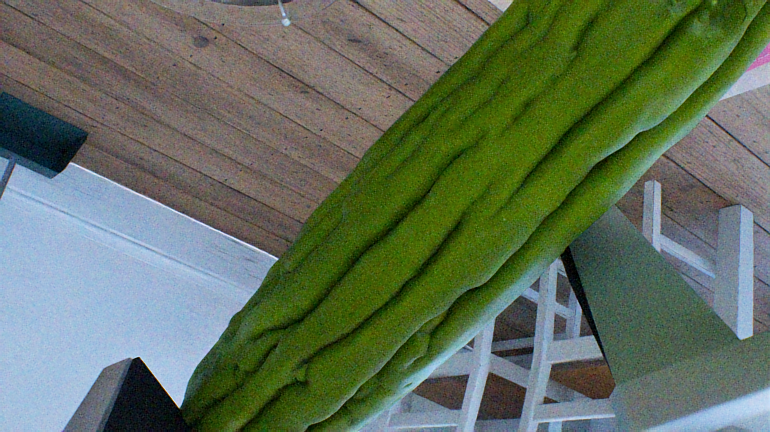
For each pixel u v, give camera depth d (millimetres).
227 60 2126
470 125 129
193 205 2962
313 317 154
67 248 2795
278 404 169
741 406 99
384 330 148
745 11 114
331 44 1986
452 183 132
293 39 1997
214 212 2982
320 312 153
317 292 153
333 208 154
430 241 137
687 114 125
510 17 132
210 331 3049
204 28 2025
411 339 152
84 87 2379
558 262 2467
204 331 3034
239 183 2739
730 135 2019
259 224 3004
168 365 2925
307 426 173
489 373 2504
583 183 133
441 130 134
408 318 146
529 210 131
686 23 116
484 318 149
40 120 2594
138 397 185
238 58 2109
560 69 121
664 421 102
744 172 2138
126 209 2926
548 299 2395
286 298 158
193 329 3010
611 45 117
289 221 2931
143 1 1975
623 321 126
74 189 2828
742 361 104
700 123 1991
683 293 125
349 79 2100
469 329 150
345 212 148
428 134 138
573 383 2383
